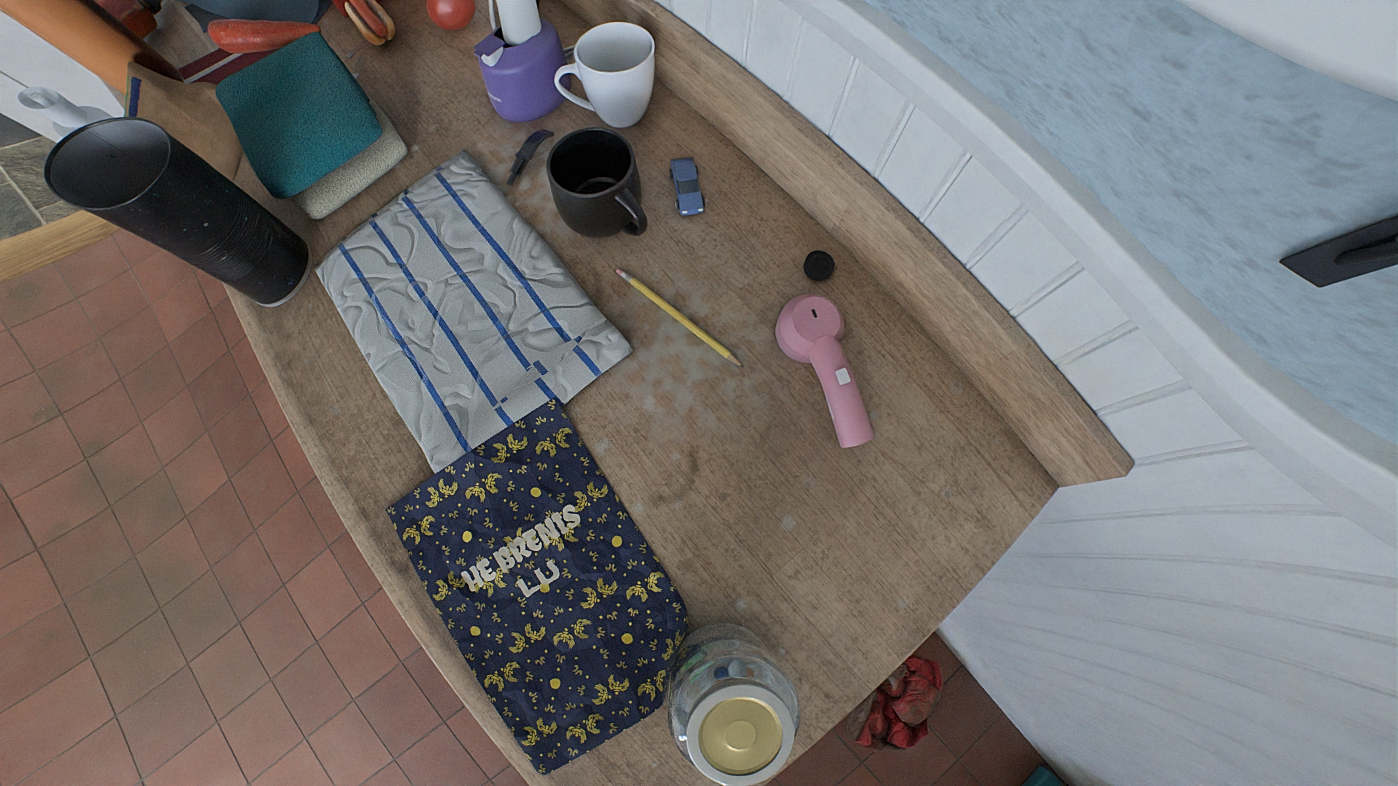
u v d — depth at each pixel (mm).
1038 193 333
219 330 1536
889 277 549
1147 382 366
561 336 547
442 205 589
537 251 571
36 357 1508
